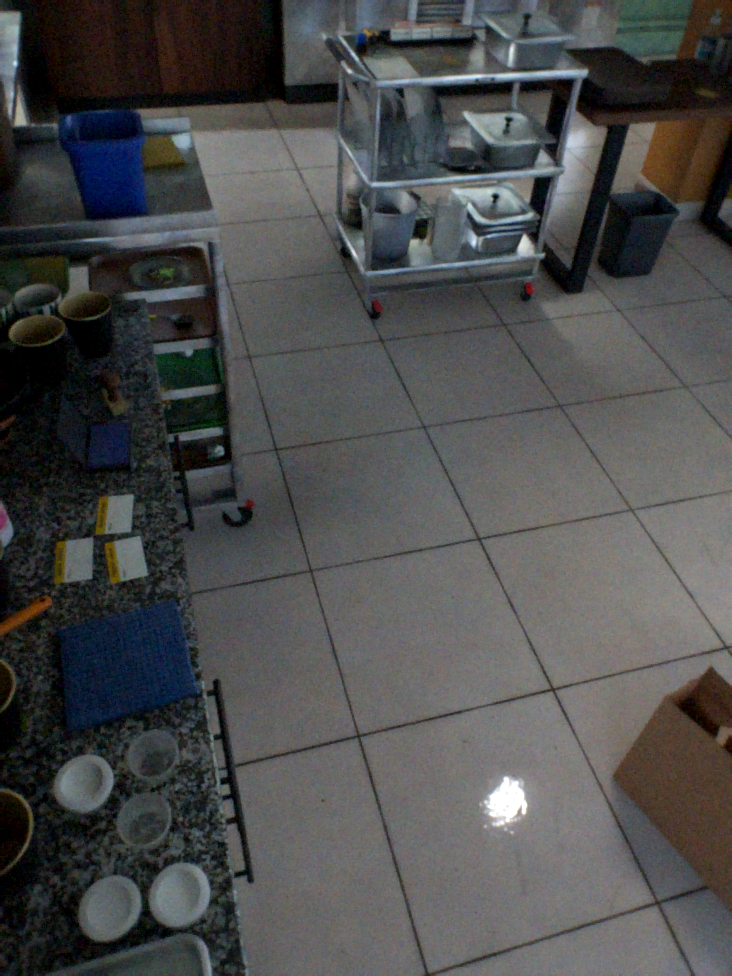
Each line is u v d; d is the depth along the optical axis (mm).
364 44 2663
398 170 2814
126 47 4196
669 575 2264
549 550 2310
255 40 4341
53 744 898
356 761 1832
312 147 4238
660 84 2823
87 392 1337
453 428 2674
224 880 805
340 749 1851
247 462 2514
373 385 2819
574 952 1573
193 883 793
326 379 2832
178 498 2391
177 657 975
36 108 4445
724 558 2318
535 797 1791
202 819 847
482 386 2843
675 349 3059
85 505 1157
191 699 945
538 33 2577
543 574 2246
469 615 2135
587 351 3024
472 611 2145
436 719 1915
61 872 803
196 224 1579
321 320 3092
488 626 2113
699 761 1552
